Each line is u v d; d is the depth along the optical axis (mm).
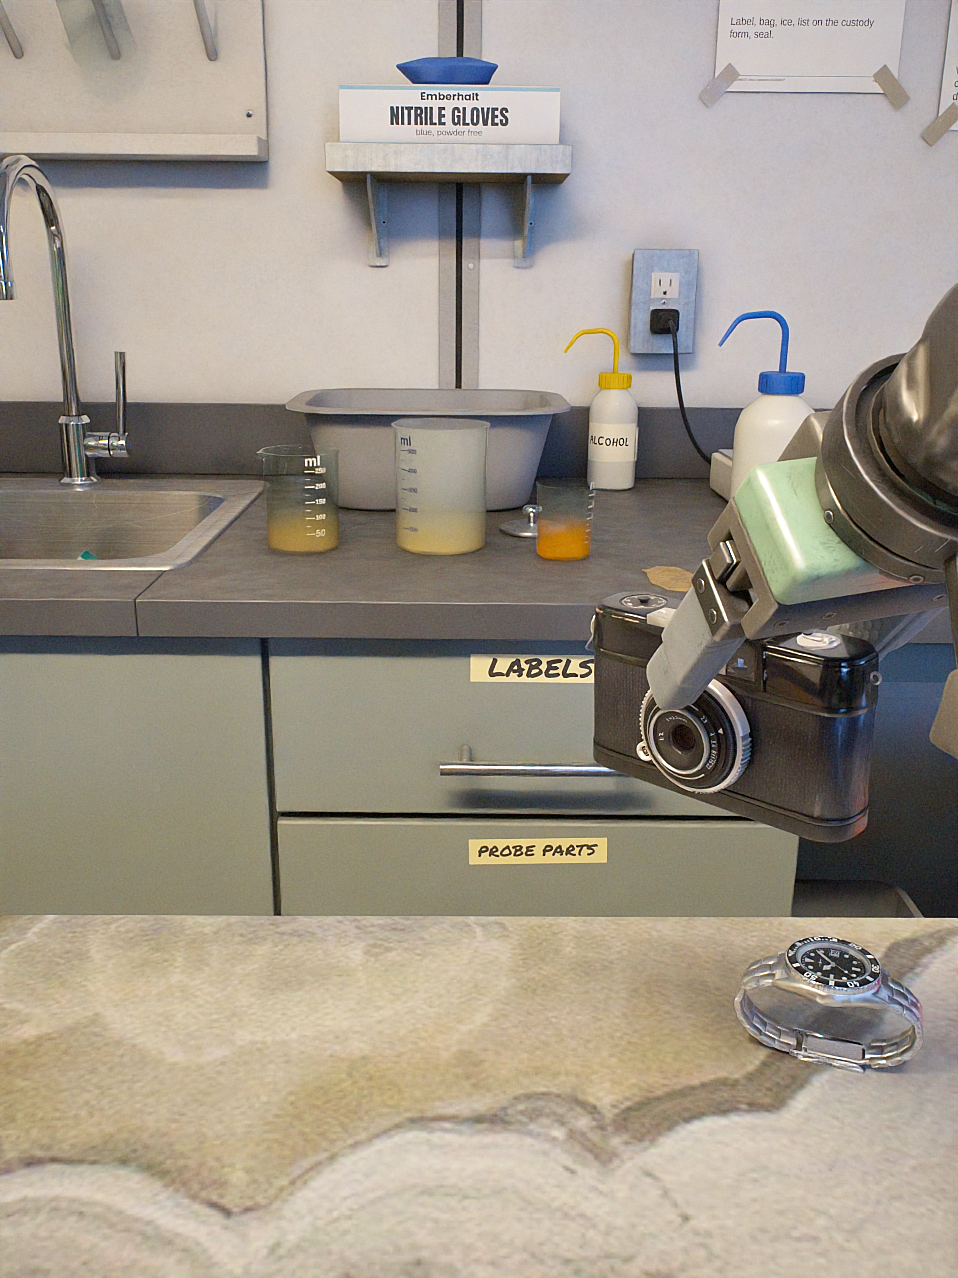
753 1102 481
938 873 1675
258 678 950
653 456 1474
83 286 1432
